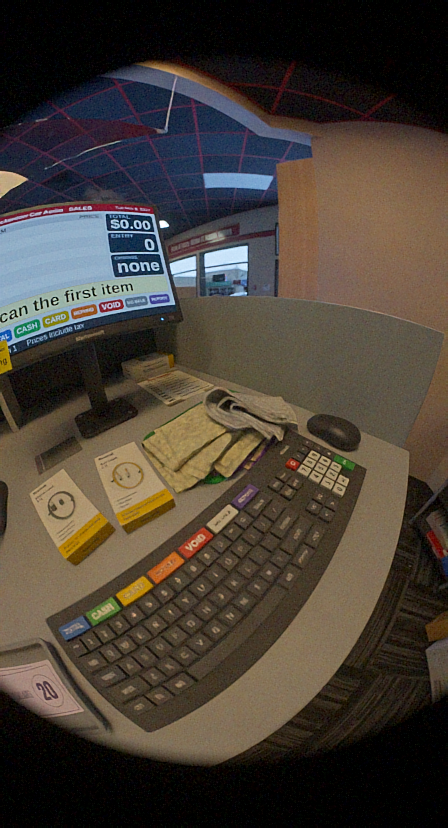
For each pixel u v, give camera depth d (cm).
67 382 56.5
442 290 63.0
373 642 36.2
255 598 13.6
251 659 8.2
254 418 32.4
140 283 33.2
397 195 47.2
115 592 12.4
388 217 62.0
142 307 34.4
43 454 30.7
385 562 15.1
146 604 11.9
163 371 67.3
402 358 27.0
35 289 19.9
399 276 79.7
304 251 114.1
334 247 98.2
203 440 28.9
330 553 17.1
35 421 40.8
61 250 21.0
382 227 69.1
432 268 61.1
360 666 26.3
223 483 28.1
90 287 26.8
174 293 38.9
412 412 28.6
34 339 21.7
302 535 18.8
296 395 46.0
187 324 61.5
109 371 67.4
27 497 21.6
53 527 16.8
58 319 24.1
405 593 53.7
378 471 27.8
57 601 10.4
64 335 25.3
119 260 29.2
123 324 32.4
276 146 109.1
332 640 9.0
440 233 43.6
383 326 27.3
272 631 10.6
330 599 13.2
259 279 447.4
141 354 75.2
